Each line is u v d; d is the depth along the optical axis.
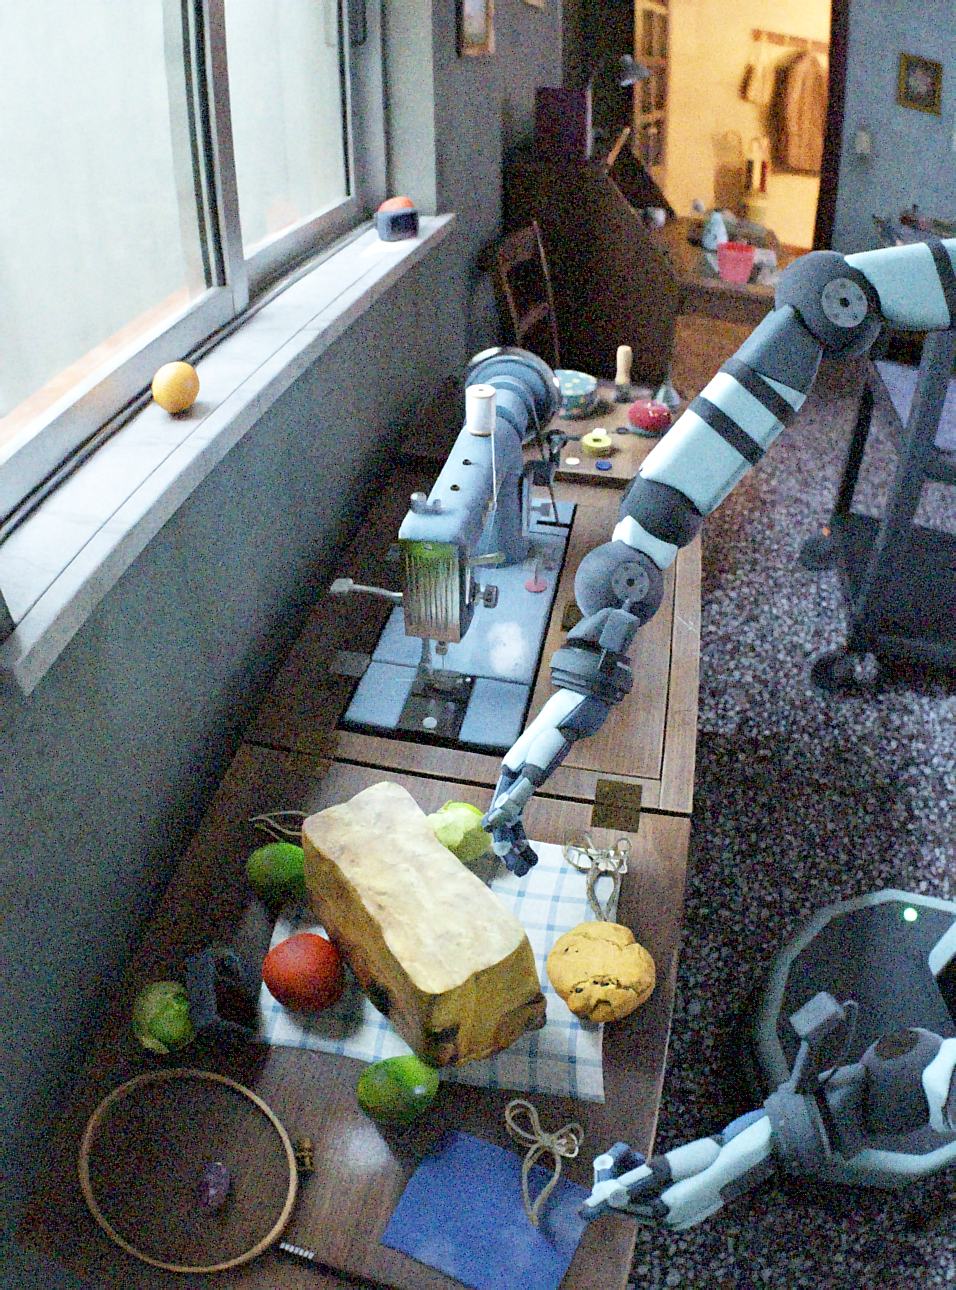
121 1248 0.442
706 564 2.342
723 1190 0.389
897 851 1.578
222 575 0.869
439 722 0.848
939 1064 0.373
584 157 1.869
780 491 2.656
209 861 0.726
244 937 0.667
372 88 1.257
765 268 2.178
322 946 0.609
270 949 0.658
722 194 5.079
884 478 2.753
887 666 2.010
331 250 1.213
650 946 0.658
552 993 0.629
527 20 1.923
